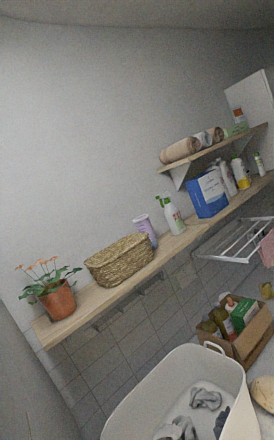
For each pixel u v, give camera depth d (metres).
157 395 0.974
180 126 1.455
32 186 0.963
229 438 0.701
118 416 0.871
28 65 0.982
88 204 1.089
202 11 1.460
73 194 1.054
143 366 1.175
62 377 0.957
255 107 1.614
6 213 0.903
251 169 1.839
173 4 1.275
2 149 0.909
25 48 0.981
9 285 0.888
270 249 1.253
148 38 1.370
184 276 1.367
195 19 1.510
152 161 1.314
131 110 1.262
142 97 1.309
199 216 1.294
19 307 0.901
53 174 1.013
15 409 0.284
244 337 1.011
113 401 1.071
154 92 1.360
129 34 1.294
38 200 0.972
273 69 1.549
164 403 0.984
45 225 0.980
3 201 0.900
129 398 0.908
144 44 1.349
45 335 0.770
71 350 0.988
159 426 0.952
